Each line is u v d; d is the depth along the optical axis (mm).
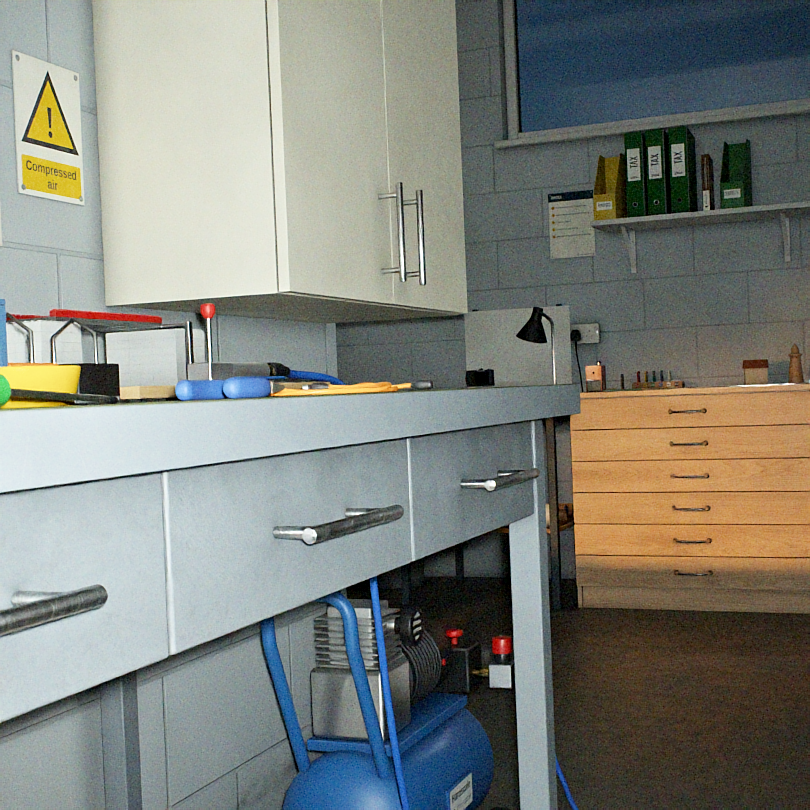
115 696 1824
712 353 5443
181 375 1445
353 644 1842
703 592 4801
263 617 907
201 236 1862
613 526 4893
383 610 2068
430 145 2377
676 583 4807
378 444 1114
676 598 4840
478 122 5814
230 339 2285
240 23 1827
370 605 2039
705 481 4754
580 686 3687
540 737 1582
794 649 4064
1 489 583
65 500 698
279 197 1813
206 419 756
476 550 5880
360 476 1075
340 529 930
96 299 1909
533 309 5227
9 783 1691
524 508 1528
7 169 1729
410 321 5972
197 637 822
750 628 4430
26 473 600
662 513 4819
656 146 5227
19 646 659
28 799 1726
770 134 5325
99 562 726
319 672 2033
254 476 901
